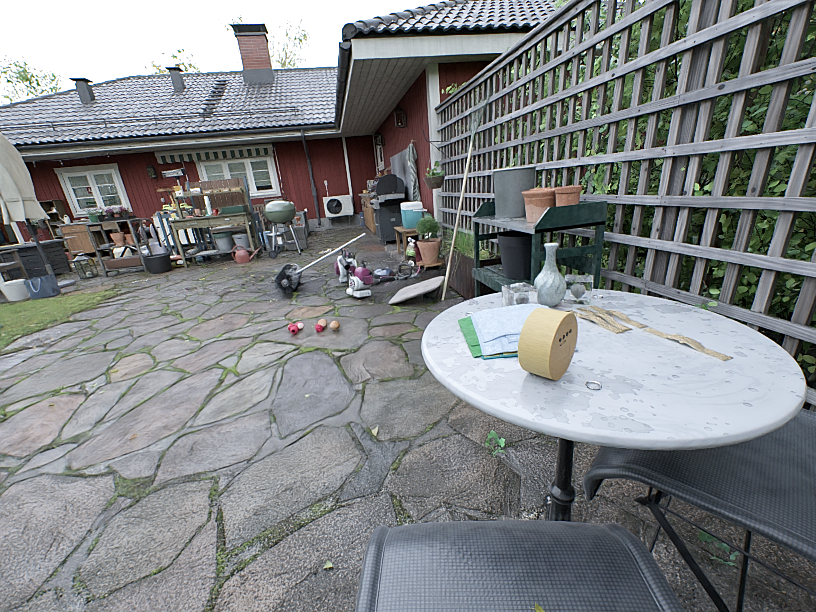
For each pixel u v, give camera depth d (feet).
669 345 2.068
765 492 1.974
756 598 2.875
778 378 1.678
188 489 4.546
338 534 3.760
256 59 35.688
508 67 8.963
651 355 1.982
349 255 13.638
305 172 32.034
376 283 12.990
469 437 4.980
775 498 1.938
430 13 15.665
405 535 1.990
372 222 24.532
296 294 12.896
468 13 15.372
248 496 4.350
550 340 1.682
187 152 29.327
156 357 8.666
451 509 3.918
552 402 1.668
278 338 9.083
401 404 5.864
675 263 5.148
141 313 12.448
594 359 1.999
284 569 3.460
